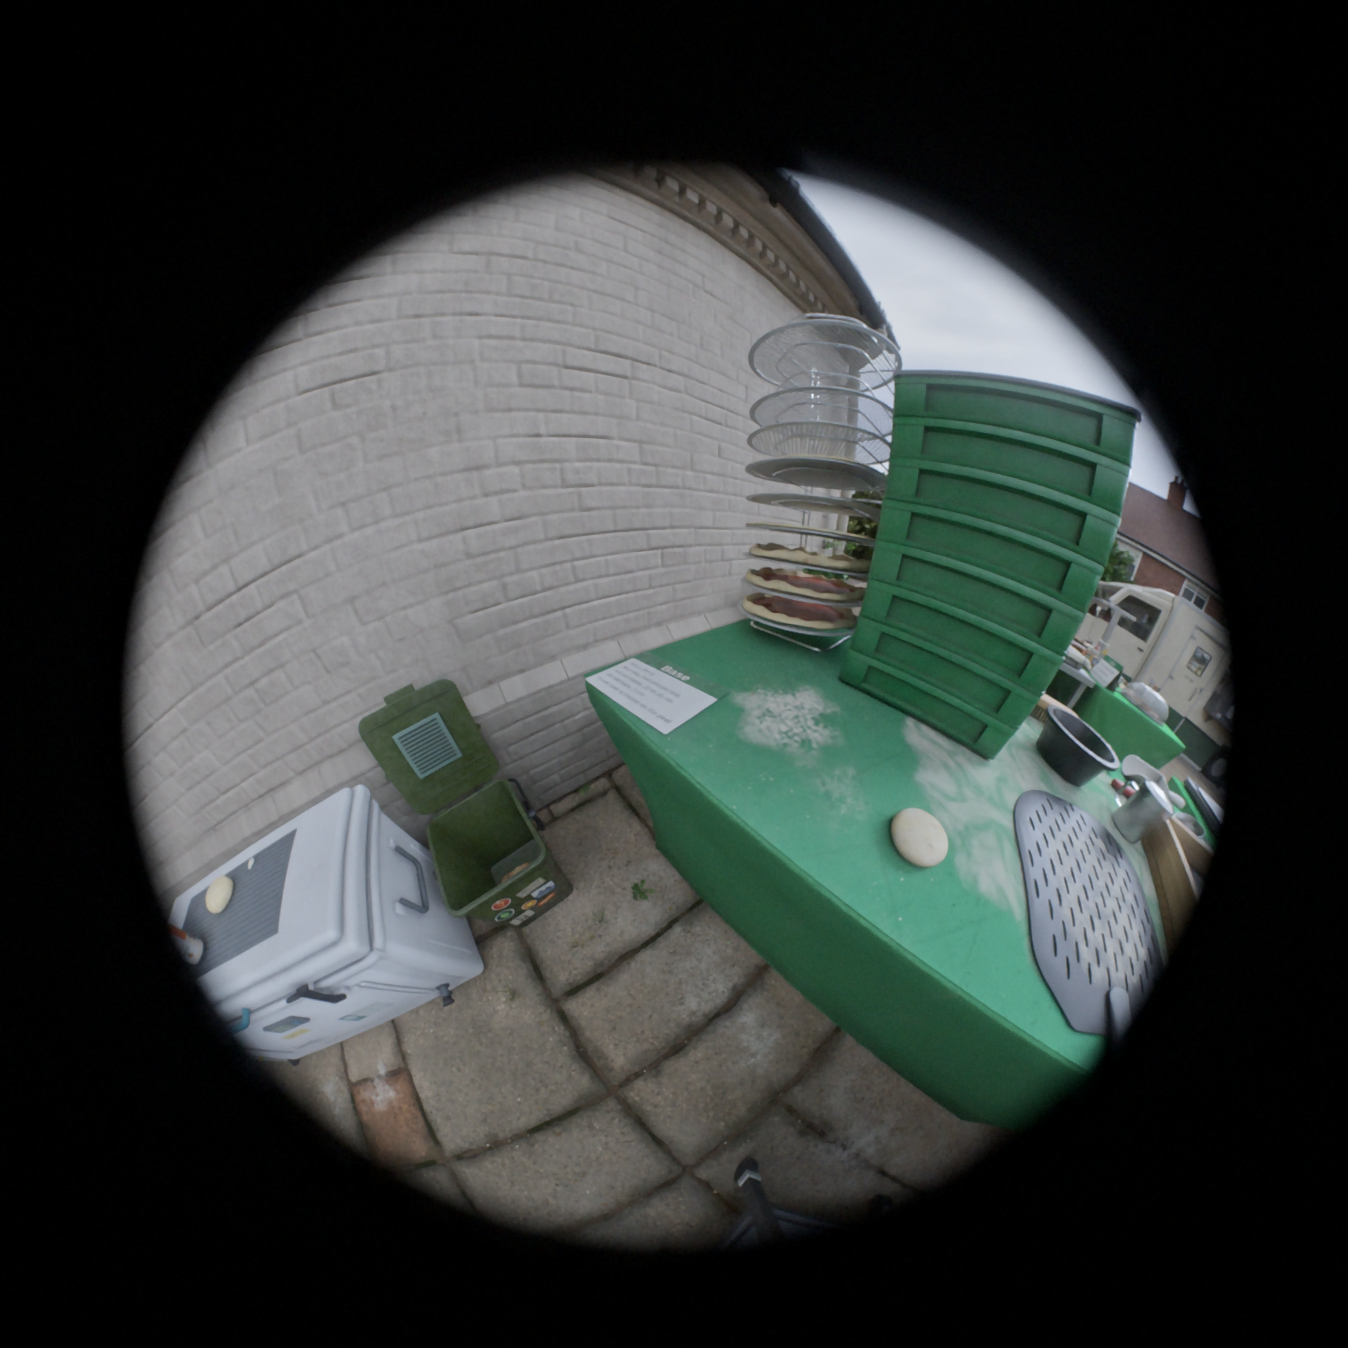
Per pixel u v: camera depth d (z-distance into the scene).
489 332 0.218
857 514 0.451
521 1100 0.224
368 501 0.302
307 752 0.380
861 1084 0.236
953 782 0.244
